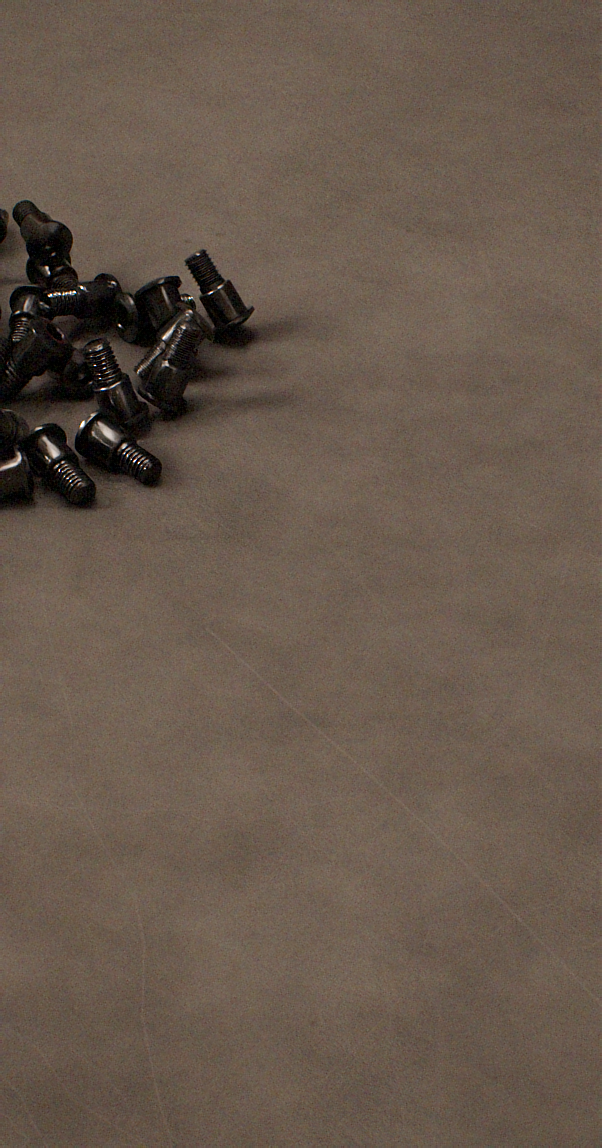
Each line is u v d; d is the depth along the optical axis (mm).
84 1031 328
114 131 585
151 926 346
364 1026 328
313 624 409
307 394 475
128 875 355
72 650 403
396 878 354
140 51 628
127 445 447
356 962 339
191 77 613
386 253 528
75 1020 330
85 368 474
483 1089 318
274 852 359
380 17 647
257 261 525
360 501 442
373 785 372
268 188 556
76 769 376
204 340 494
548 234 535
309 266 522
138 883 353
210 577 421
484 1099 317
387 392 476
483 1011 331
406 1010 331
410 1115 315
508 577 420
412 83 609
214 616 411
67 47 631
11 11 653
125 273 520
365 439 460
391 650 402
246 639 405
